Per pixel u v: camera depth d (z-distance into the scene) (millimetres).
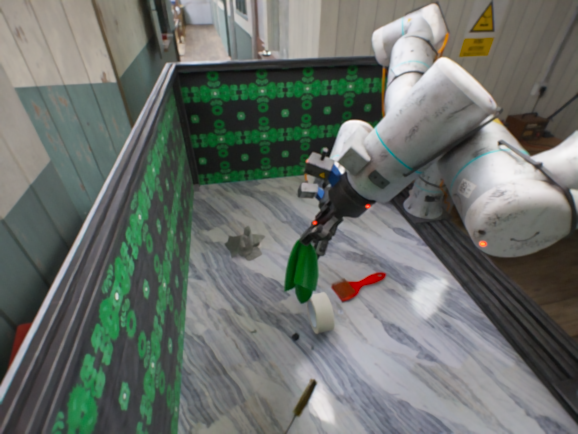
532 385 803
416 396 781
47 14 1608
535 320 936
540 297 1964
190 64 1229
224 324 945
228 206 1445
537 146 2292
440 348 884
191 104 1348
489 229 343
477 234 355
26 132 731
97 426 370
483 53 2076
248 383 806
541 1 1959
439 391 791
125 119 1996
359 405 764
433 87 379
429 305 1002
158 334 660
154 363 610
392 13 1802
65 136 1975
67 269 345
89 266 348
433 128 390
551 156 333
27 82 1761
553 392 778
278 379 814
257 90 1366
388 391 790
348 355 867
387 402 770
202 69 1248
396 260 1165
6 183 638
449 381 811
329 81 1404
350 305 1002
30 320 650
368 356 865
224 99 1362
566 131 2683
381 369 836
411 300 1018
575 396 738
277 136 1515
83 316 318
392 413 750
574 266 2184
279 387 798
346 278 1093
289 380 812
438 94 375
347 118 1530
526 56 2165
